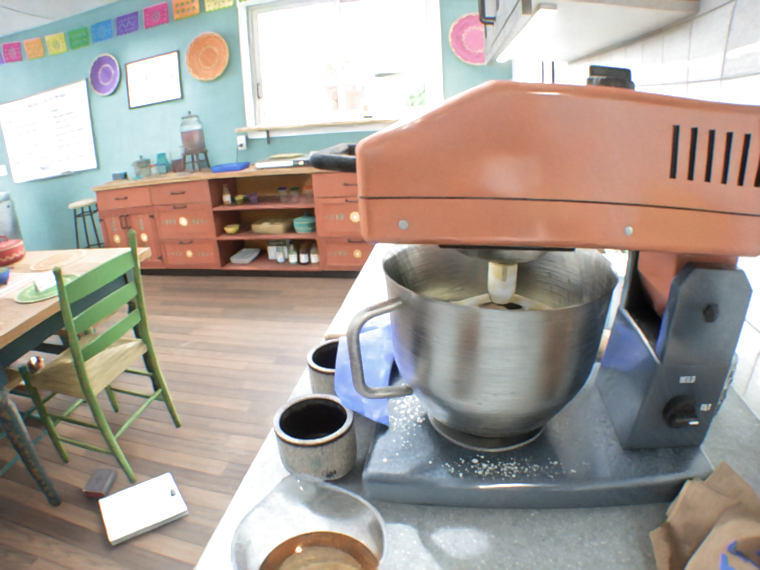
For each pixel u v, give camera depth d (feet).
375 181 1.039
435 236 1.067
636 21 2.163
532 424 1.219
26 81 12.075
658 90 2.412
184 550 4.116
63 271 5.456
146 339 5.543
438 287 1.671
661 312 1.224
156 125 12.028
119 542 4.105
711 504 0.986
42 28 11.227
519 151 0.950
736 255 0.932
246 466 5.400
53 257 6.146
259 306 10.063
